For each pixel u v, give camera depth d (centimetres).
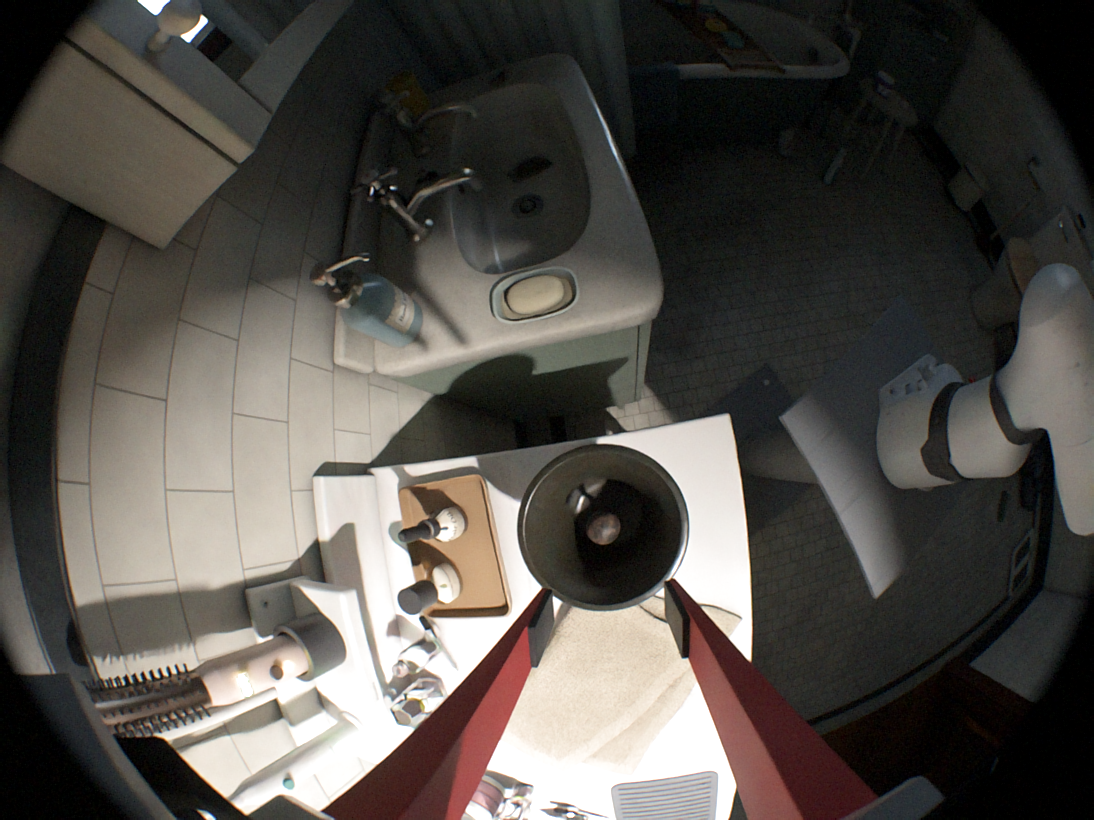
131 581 12.5
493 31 57.0
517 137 66.8
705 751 27.0
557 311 42.9
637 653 32.1
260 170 30.9
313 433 38.2
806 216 115.0
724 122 100.8
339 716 23.2
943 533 75.5
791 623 91.6
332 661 22.7
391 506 43.5
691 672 30.3
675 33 102.9
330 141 44.2
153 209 14.6
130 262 15.9
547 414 111.8
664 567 23.1
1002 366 14.9
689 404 117.0
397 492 43.6
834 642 83.6
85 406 11.8
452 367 54.5
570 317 42.9
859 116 108.0
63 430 9.4
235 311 28.7
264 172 31.6
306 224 39.9
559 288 41.6
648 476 25.1
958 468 20.5
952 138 70.9
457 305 47.3
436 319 47.8
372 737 22.4
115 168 9.0
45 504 6.3
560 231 61.6
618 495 33.2
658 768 27.9
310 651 21.0
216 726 12.8
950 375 26.7
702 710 29.0
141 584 13.3
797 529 98.7
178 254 21.2
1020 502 54.5
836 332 105.6
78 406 11.1
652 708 30.3
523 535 25.7
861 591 85.1
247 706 16.4
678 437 36.4
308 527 34.0
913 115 61.8
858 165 109.6
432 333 47.5
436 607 39.2
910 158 99.3
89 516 10.5
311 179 40.5
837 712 72.5
